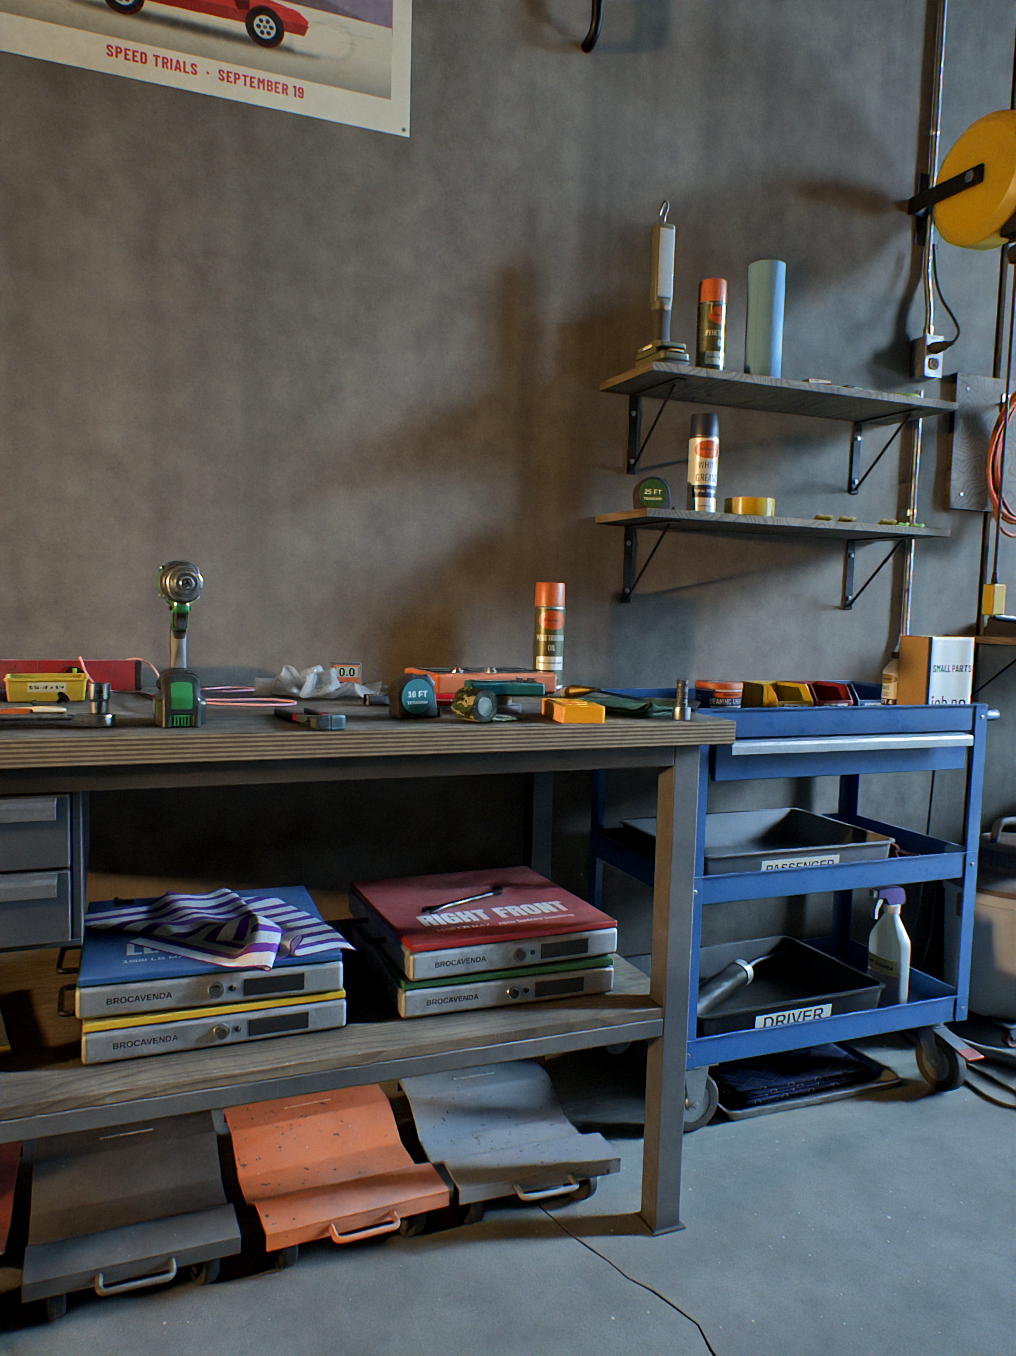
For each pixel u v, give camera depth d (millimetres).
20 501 1826
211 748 1300
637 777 2377
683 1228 1699
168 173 1873
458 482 2143
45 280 1810
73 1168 1677
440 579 2146
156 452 1907
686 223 2299
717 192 2323
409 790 2161
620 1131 2012
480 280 2123
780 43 2352
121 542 1897
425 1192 1618
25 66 1769
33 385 1818
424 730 1410
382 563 2095
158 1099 1353
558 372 2209
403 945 1598
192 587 1268
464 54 2067
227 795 2014
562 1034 1586
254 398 1967
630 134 2226
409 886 1875
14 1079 1353
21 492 1825
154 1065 1404
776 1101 2142
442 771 1468
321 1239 1647
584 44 2149
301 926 1626
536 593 2133
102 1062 1407
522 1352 1411
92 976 1395
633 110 2224
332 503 2044
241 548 1983
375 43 1995
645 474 2315
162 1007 1424
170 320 1896
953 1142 2005
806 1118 2084
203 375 1927
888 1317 1502
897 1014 2154
